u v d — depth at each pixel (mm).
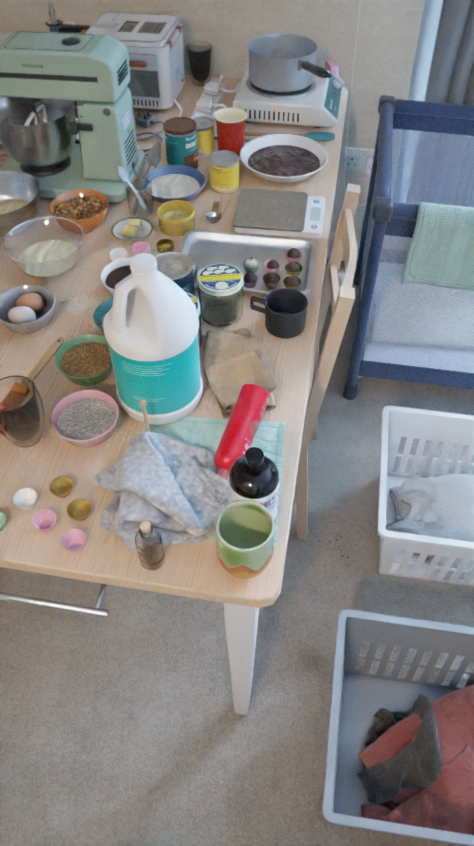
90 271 1474
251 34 2128
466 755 1355
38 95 1507
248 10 2073
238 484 946
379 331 2014
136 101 1958
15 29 2229
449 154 2253
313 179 1730
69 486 1095
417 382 2148
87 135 1568
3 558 1011
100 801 1452
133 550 1008
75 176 1672
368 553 1858
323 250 1525
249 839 1405
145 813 1437
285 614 1741
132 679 1630
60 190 1633
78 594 1776
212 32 2142
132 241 1548
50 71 1460
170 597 1772
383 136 1921
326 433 2140
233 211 1630
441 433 1876
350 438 2127
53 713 1575
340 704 1455
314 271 1474
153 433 1114
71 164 1712
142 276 998
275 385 1206
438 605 1757
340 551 1863
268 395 1139
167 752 1520
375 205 1675
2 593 1032
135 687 1617
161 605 1757
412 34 2048
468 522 1718
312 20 2066
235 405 1126
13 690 1609
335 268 1589
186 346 1067
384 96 2084
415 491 1854
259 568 948
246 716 1573
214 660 1661
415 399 2236
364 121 2286
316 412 1463
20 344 1320
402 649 1516
